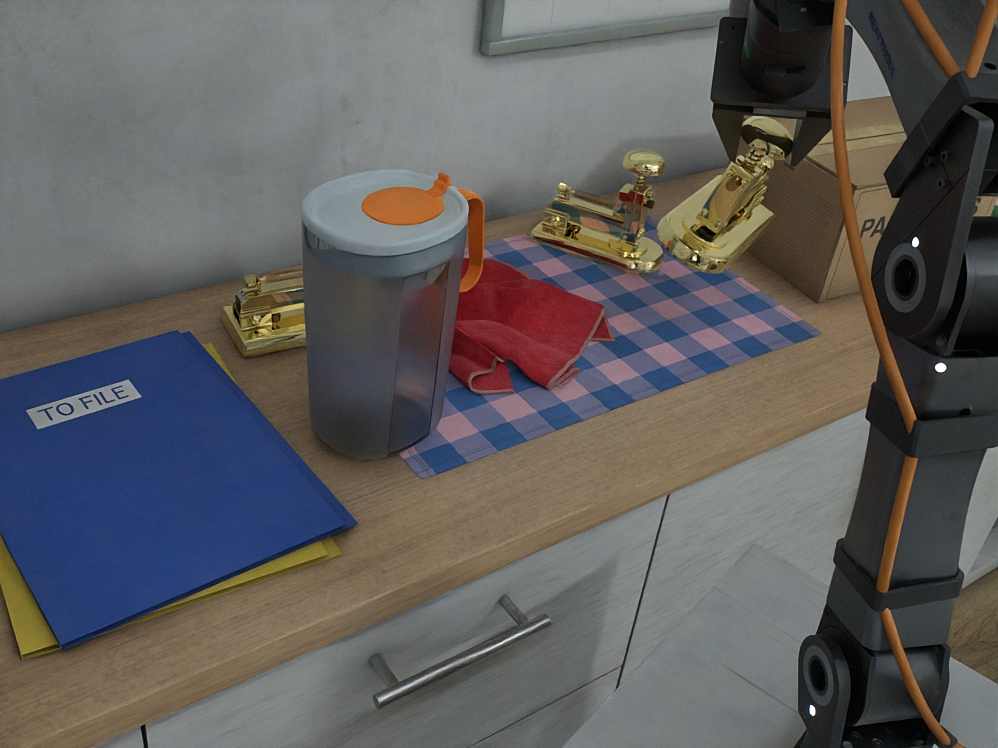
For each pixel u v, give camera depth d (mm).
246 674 755
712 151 1507
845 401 1080
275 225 1146
